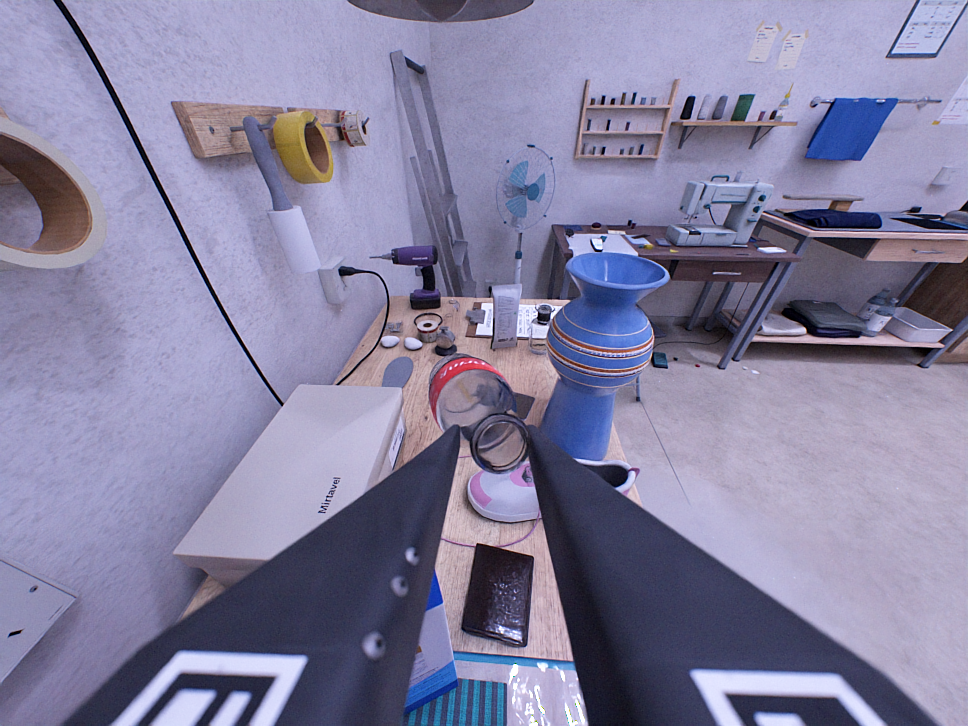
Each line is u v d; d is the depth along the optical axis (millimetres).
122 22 349
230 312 508
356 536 70
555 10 1614
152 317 393
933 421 1774
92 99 327
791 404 1885
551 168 2021
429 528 82
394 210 1260
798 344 2385
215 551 380
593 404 531
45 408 302
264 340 585
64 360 314
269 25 565
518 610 416
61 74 303
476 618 407
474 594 431
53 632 313
